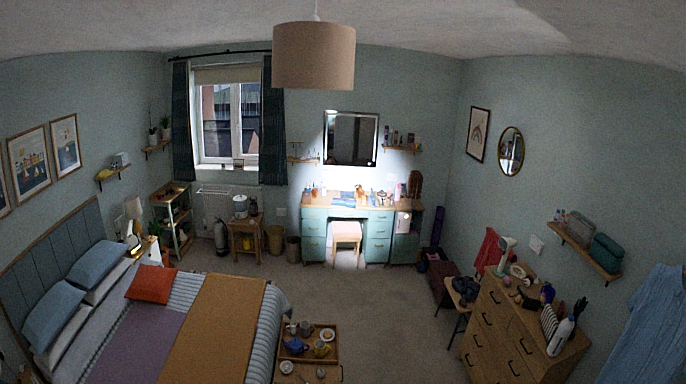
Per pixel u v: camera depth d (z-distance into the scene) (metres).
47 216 1.073
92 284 1.248
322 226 3.030
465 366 1.841
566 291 1.284
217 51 2.812
